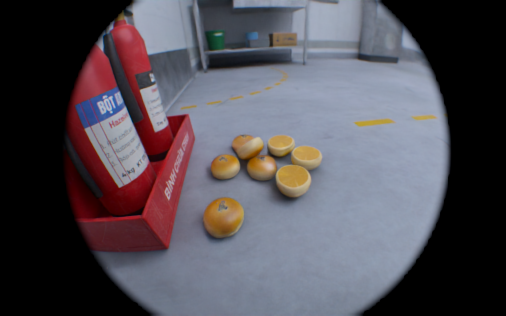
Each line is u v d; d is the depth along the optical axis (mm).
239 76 1789
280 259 297
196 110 973
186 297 246
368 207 375
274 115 851
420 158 507
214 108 983
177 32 1328
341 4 2493
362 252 292
